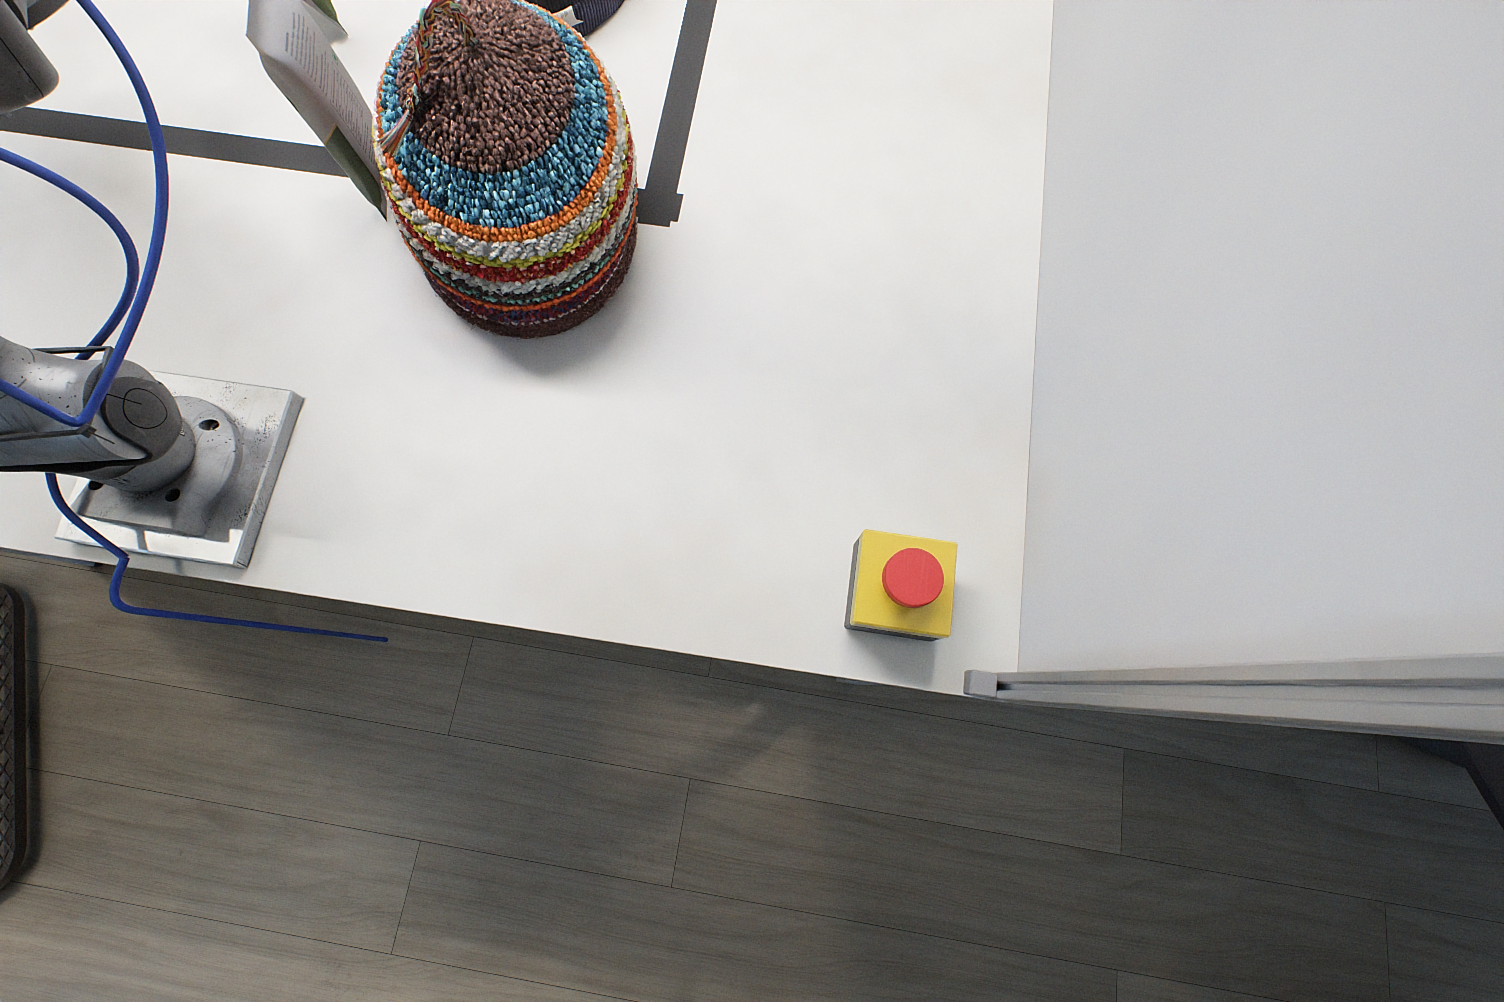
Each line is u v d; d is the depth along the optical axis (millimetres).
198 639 1327
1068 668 445
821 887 1218
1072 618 450
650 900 1214
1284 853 1229
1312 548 259
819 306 608
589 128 497
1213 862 1226
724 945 1196
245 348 600
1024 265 618
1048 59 674
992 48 677
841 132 654
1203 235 362
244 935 1202
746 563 552
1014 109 659
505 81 460
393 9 691
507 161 469
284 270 619
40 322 607
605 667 1312
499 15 475
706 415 584
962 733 1281
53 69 442
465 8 480
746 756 1272
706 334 602
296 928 1205
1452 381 213
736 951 1194
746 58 675
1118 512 410
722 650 536
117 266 620
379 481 570
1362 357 249
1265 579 281
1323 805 1249
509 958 1192
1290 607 265
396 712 1293
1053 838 1236
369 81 670
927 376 592
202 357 598
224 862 1231
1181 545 342
